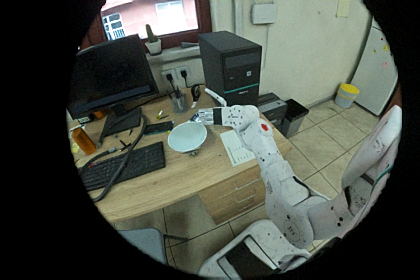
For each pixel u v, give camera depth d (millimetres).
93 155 602
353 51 1698
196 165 569
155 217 1019
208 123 671
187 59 947
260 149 442
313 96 1862
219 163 573
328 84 1861
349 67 1865
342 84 1956
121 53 598
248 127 502
